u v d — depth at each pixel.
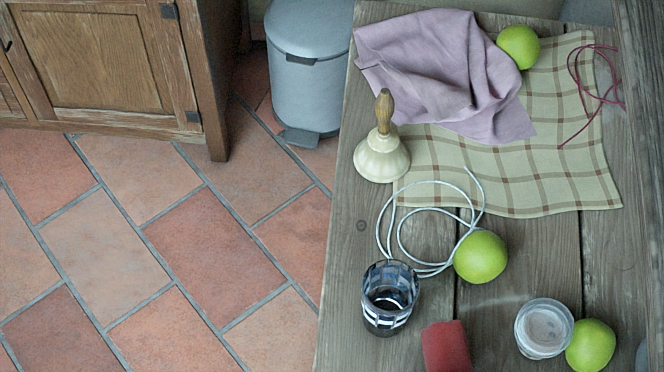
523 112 1.178
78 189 2.094
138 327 1.901
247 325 1.909
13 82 1.892
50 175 2.116
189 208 2.068
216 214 2.060
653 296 0.437
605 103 1.192
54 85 1.891
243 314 1.926
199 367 1.853
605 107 1.188
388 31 1.252
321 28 1.877
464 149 1.145
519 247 1.067
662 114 0.497
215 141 2.047
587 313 1.020
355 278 1.044
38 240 2.019
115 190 2.094
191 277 1.970
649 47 0.526
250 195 2.089
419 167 1.129
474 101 1.177
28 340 1.876
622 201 1.105
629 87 0.517
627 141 1.157
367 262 1.055
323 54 1.868
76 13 1.647
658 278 0.439
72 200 2.079
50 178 2.111
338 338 1.002
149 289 1.952
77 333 1.889
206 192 2.093
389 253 1.059
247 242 2.021
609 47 1.247
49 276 1.965
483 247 0.992
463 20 1.236
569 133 1.161
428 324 1.012
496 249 0.993
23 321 1.901
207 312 1.924
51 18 1.665
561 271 1.049
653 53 0.524
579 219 1.100
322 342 0.999
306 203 2.078
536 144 1.151
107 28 1.683
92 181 2.107
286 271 1.983
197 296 1.945
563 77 1.213
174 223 2.046
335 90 2.006
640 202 0.478
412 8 1.283
